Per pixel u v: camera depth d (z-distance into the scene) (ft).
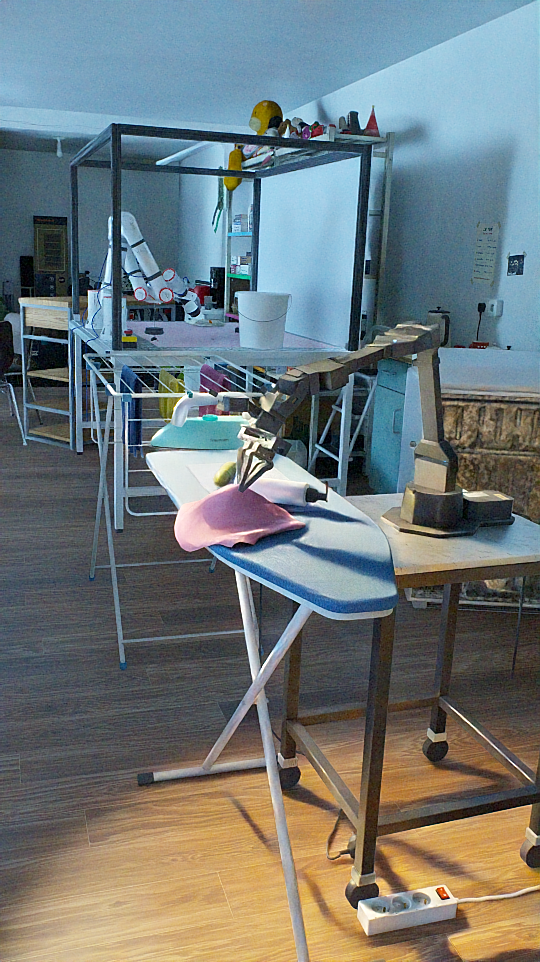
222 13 14.165
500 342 14.058
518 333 13.561
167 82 20.154
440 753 7.717
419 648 9.984
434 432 5.948
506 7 13.201
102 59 17.980
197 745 7.839
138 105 23.531
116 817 6.801
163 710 8.412
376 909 5.838
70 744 7.773
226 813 6.903
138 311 31.178
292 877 5.468
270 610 10.881
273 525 5.035
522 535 6.006
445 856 6.507
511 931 5.801
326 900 6.013
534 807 6.321
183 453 6.785
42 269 32.261
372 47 16.032
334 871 6.300
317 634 10.245
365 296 19.158
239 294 13.763
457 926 5.826
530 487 10.597
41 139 28.099
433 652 9.896
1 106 24.497
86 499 15.356
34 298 19.026
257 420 4.995
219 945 5.585
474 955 5.587
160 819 6.798
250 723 8.242
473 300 14.809
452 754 7.860
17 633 9.951
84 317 18.623
